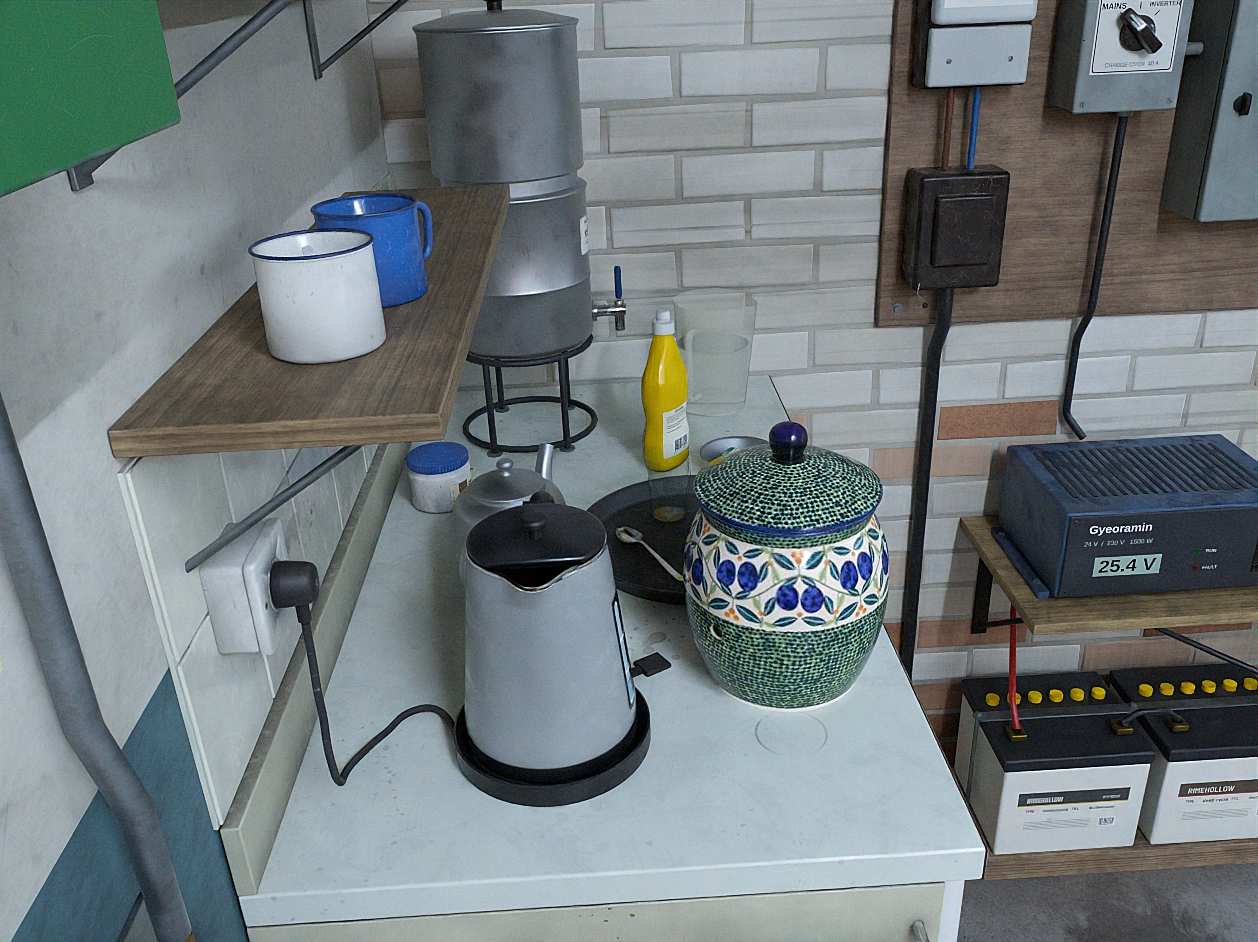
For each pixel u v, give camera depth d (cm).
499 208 123.4
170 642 74.5
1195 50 158.8
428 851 88.2
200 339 83.4
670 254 175.3
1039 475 175.9
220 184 91.0
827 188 171.8
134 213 73.6
